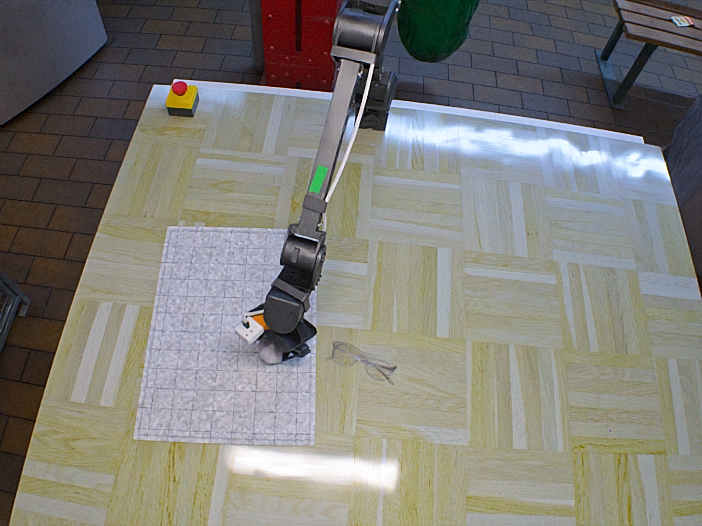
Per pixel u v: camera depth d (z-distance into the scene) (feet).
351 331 3.648
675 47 7.222
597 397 3.521
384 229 4.066
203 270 3.781
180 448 3.192
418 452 3.281
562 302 3.864
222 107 4.574
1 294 5.499
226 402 3.340
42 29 6.903
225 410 3.315
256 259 3.852
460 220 4.155
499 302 3.830
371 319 3.701
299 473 3.174
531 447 3.333
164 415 3.269
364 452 3.261
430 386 3.495
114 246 3.841
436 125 4.632
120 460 3.124
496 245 4.065
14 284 5.726
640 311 3.870
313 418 3.331
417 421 3.377
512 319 3.770
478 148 4.536
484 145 4.559
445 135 4.581
